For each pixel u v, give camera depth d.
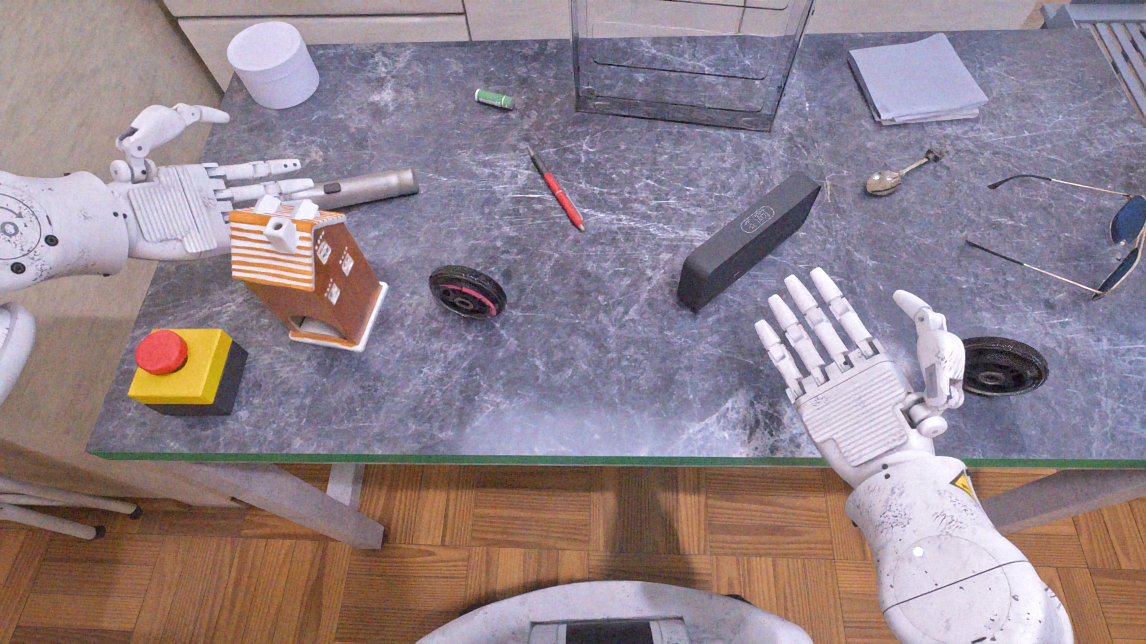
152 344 0.545
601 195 0.703
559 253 0.668
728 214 0.684
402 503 1.288
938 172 0.700
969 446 0.553
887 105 0.737
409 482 1.308
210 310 0.651
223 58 1.021
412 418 0.586
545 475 1.303
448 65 0.815
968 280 0.633
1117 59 0.972
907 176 0.699
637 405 0.584
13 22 0.766
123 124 0.944
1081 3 1.026
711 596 0.869
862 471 0.405
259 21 0.959
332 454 0.575
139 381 0.556
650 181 0.710
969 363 0.536
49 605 1.220
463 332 0.627
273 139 0.764
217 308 0.652
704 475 1.290
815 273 0.503
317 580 1.223
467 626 0.832
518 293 0.646
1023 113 0.737
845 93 0.763
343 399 0.598
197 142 1.116
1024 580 0.302
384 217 0.700
